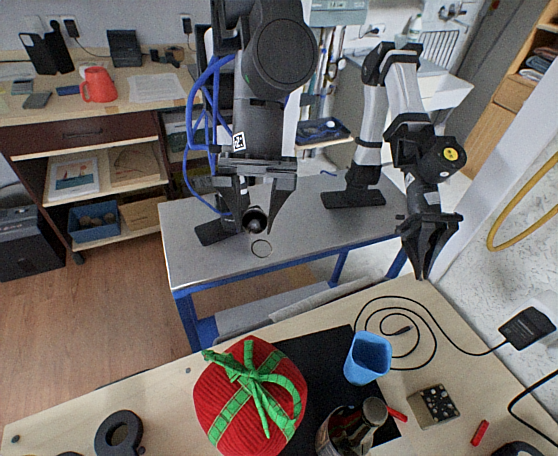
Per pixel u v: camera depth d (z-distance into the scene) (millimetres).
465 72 2743
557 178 456
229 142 599
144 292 1648
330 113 2478
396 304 668
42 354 1391
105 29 1539
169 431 479
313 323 625
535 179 397
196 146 338
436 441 495
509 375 577
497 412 531
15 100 1196
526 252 522
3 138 1152
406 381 556
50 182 1479
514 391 558
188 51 1736
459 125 2918
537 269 513
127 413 468
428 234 510
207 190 1876
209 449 467
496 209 551
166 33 1654
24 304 1553
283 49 241
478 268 614
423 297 686
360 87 2085
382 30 2127
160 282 1698
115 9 1503
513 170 498
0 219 1481
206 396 411
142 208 1664
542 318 472
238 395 411
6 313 1514
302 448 474
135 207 1637
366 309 655
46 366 1357
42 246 1573
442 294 719
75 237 1613
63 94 1247
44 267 1667
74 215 1722
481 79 2632
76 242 1645
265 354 455
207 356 422
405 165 574
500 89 2211
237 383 422
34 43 1286
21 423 475
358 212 912
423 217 501
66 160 1634
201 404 409
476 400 542
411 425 508
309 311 643
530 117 459
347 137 2228
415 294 690
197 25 471
